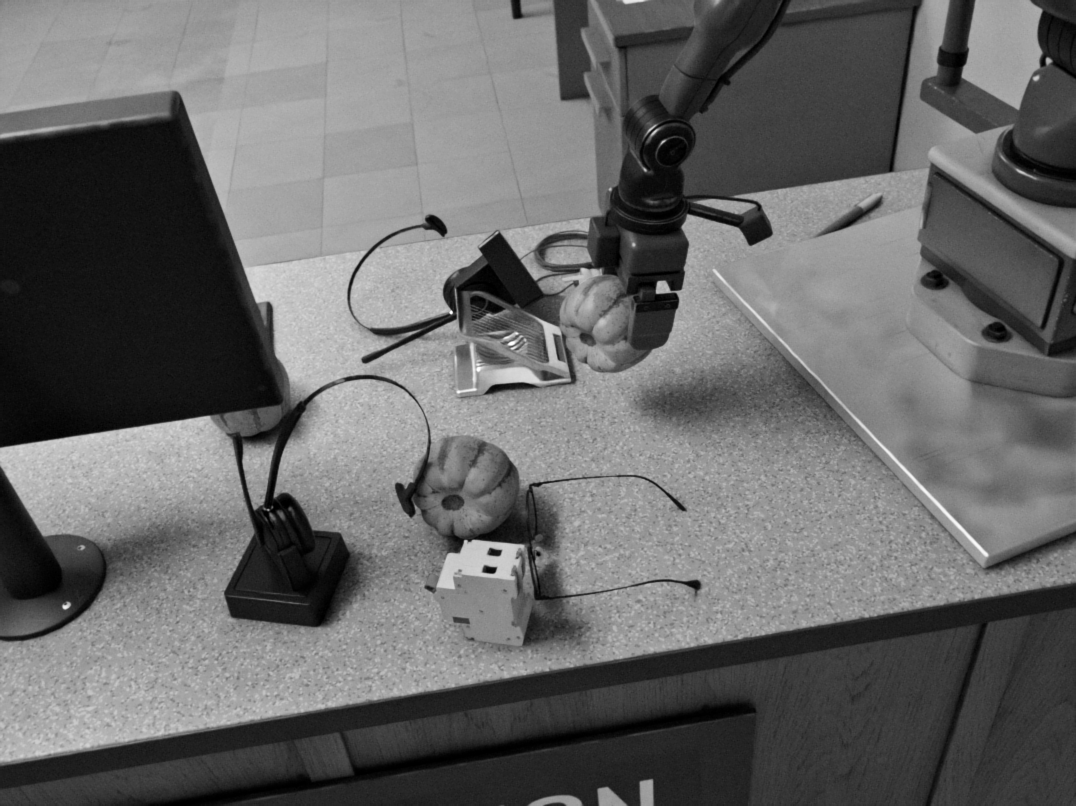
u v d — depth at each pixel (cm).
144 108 73.8
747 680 96.9
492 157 345.9
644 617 89.8
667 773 102.4
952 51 112.8
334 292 129.7
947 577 90.3
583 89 370.8
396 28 433.6
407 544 98.1
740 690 97.8
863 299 117.0
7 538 90.7
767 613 89.0
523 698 88.2
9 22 475.8
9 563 92.2
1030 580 89.3
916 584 90.0
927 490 95.3
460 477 92.4
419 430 109.7
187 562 98.7
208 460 108.9
